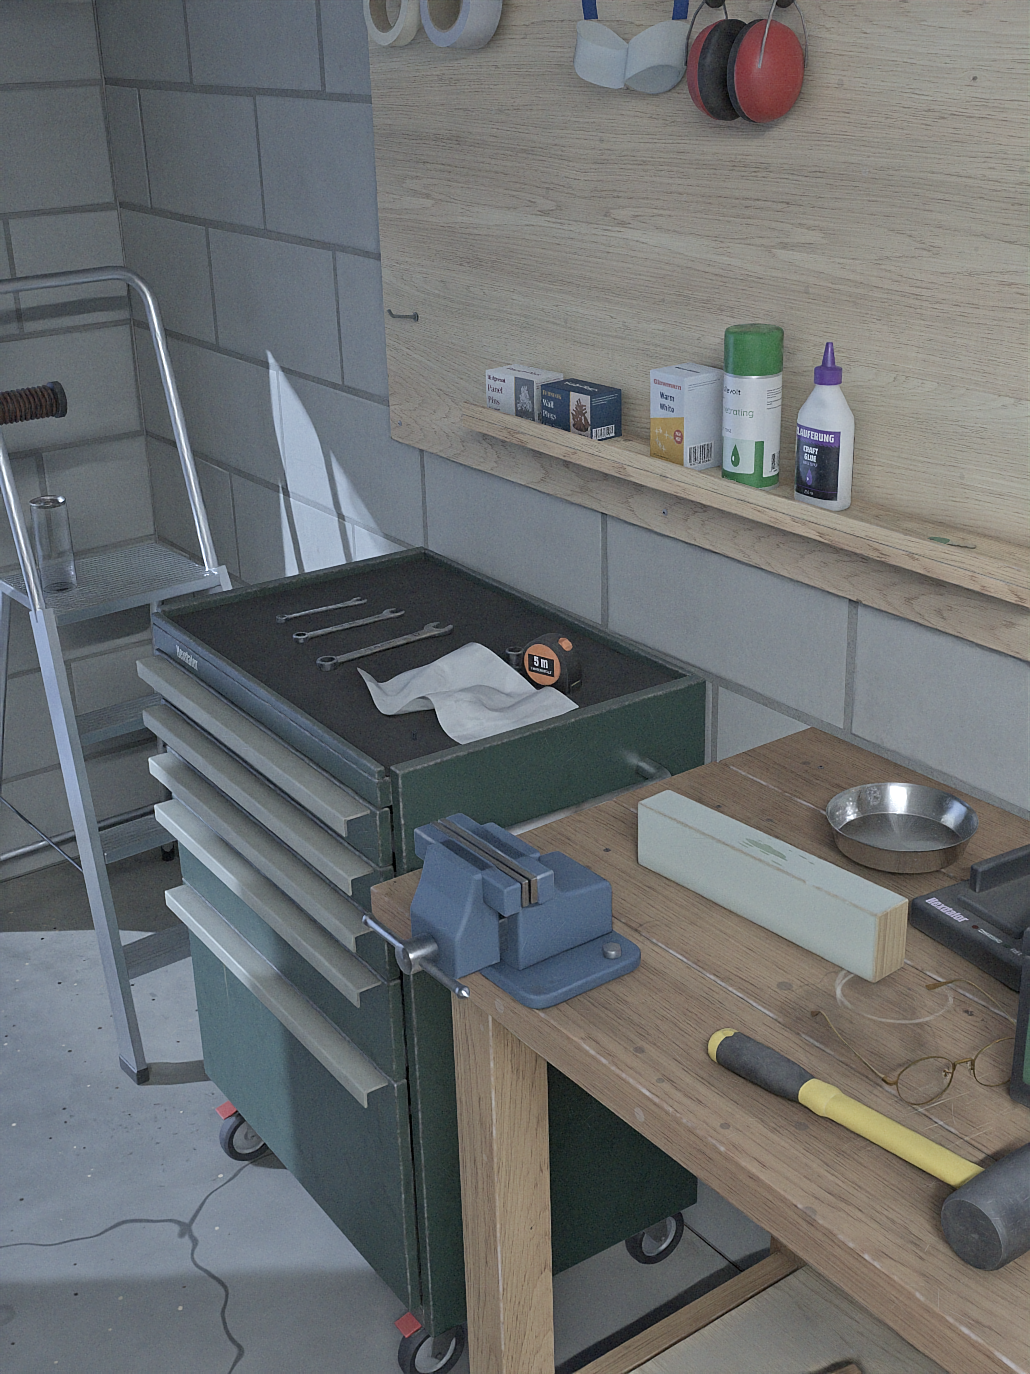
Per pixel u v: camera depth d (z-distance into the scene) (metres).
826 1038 1.401
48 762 3.517
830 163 1.729
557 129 2.074
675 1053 1.386
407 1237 2.090
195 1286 2.414
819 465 1.757
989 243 1.594
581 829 1.759
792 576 1.930
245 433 3.047
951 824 1.713
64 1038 2.999
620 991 1.474
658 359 2.027
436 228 2.344
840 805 1.724
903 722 1.873
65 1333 2.338
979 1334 1.093
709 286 1.922
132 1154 2.693
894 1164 1.250
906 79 1.625
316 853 1.943
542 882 1.418
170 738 2.274
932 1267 1.150
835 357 1.791
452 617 2.310
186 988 3.137
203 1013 2.553
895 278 1.697
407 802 1.848
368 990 1.998
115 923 2.832
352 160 2.517
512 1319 1.795
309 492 2.898
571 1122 2.161
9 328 3.195
